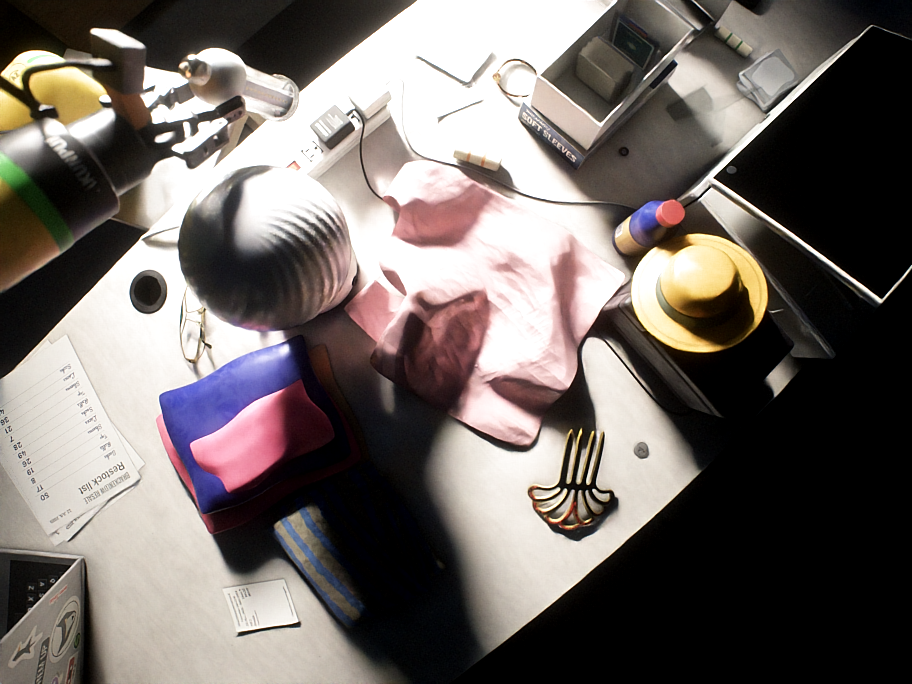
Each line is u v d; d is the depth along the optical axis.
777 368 0.714
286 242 0.468
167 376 0.711
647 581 1.577
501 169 0.727
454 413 0.706
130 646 0.690
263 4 1.670
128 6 1.522
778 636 1.566
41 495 0.699
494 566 0.700
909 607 1.571
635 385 0.713
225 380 0.671
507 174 0.727
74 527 0.698
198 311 0.703
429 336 0.668
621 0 0.608
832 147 0.554
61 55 1.523
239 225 0.451
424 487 0.705
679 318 0.542
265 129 0.729
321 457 0.666
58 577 0.683
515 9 0.740
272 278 0.470
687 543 1.571
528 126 0.724
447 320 0.682
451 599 0.697
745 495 1.591
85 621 0.692
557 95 0.598
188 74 0.425
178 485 0.704
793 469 1.595
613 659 1.563
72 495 0.700
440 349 0.688
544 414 0.709
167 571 0.697
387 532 0.678
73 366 0.709
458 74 0.727
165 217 0.723
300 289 0.493
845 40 0.741
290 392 0.658
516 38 0.737
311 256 0.488
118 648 0.690
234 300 0.474
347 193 0.725
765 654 1.563
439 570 0.683
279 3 1.670
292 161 0.693
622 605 1.573
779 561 1.580
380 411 0.710
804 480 1.594
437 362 0.686
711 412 0.609
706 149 0.730
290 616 0.692
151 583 0.696
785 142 0.576
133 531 0.700
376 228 0.722
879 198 0.515
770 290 0.637
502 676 1.560
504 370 0.685
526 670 1.561
